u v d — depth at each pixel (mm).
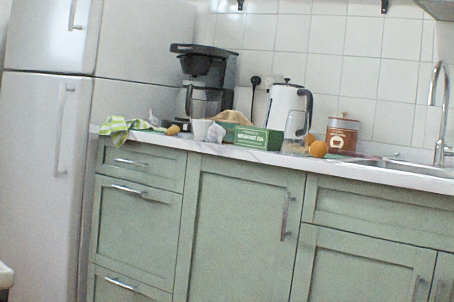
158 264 1892
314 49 2201
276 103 2043
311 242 1560
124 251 1985
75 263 2104
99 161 2053
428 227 1376
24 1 2268
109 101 2152
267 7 2327
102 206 2052
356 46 2099
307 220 1569
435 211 1367
